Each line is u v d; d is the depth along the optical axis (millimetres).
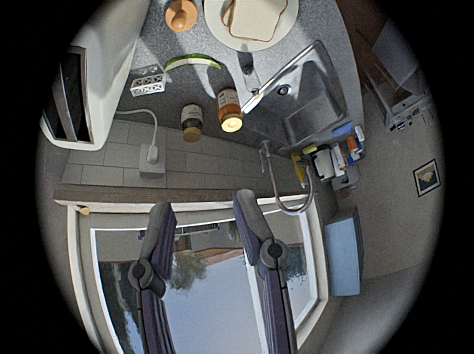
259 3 162
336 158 901
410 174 990
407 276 718
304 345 600
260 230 60
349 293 876
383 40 482
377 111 1363
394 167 1203
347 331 720
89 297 199
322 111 693
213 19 193
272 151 864
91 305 191
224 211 685
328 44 263
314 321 775
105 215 340
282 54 305
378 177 1408
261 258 51
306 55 304
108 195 264
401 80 487
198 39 237
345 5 531
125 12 71
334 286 1013
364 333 561
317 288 1065
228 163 647
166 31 195
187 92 369
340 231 1066
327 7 166
